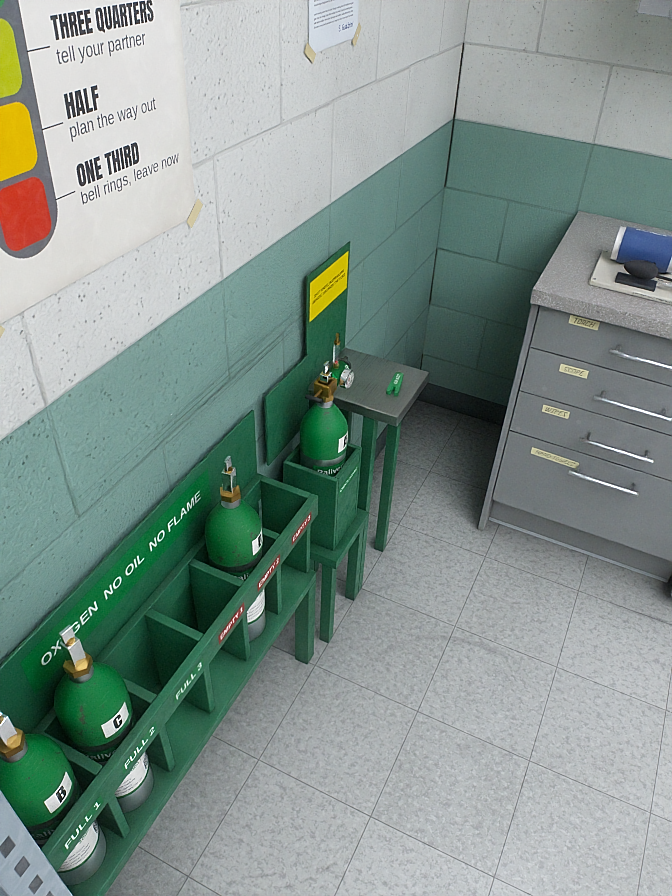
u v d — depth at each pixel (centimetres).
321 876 150.5
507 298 245.9
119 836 122.0
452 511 240.2
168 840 154.8
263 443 164.7
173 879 148.6
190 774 166.9
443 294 256.3
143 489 123.8
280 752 172.2
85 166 87.2
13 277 82.5
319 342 170.5
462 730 178.5
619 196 209.8
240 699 182.9
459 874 151.7
